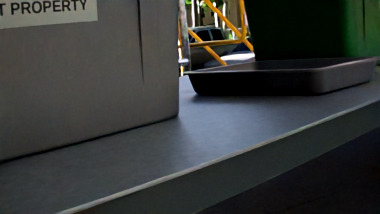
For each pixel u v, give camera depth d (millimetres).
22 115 454
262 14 1133
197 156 399
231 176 407
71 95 494
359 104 564
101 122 525
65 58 485
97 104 519
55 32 473
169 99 597
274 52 1135
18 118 451
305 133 485
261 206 944
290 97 690
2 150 441
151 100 576
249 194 1026
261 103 661
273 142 447
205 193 386
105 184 343
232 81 780
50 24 468
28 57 454
